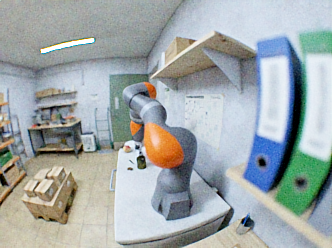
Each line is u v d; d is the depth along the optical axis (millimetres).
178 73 1010
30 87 1922
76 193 1405
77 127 2926
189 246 368
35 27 620
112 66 2871
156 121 506
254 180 201
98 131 3143
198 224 441
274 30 250
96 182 1773
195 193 655
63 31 1055
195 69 823
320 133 73
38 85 2227
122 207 536
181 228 420
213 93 741
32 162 1826
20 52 888
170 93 1534
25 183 1113
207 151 849
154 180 795
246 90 488
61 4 527
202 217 470
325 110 62
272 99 162
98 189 1611
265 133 183
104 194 1525
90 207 1216
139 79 2924
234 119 587
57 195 913
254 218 383
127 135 3140
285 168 201
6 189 612
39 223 606
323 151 64
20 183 1035
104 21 1164
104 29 1380
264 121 185
